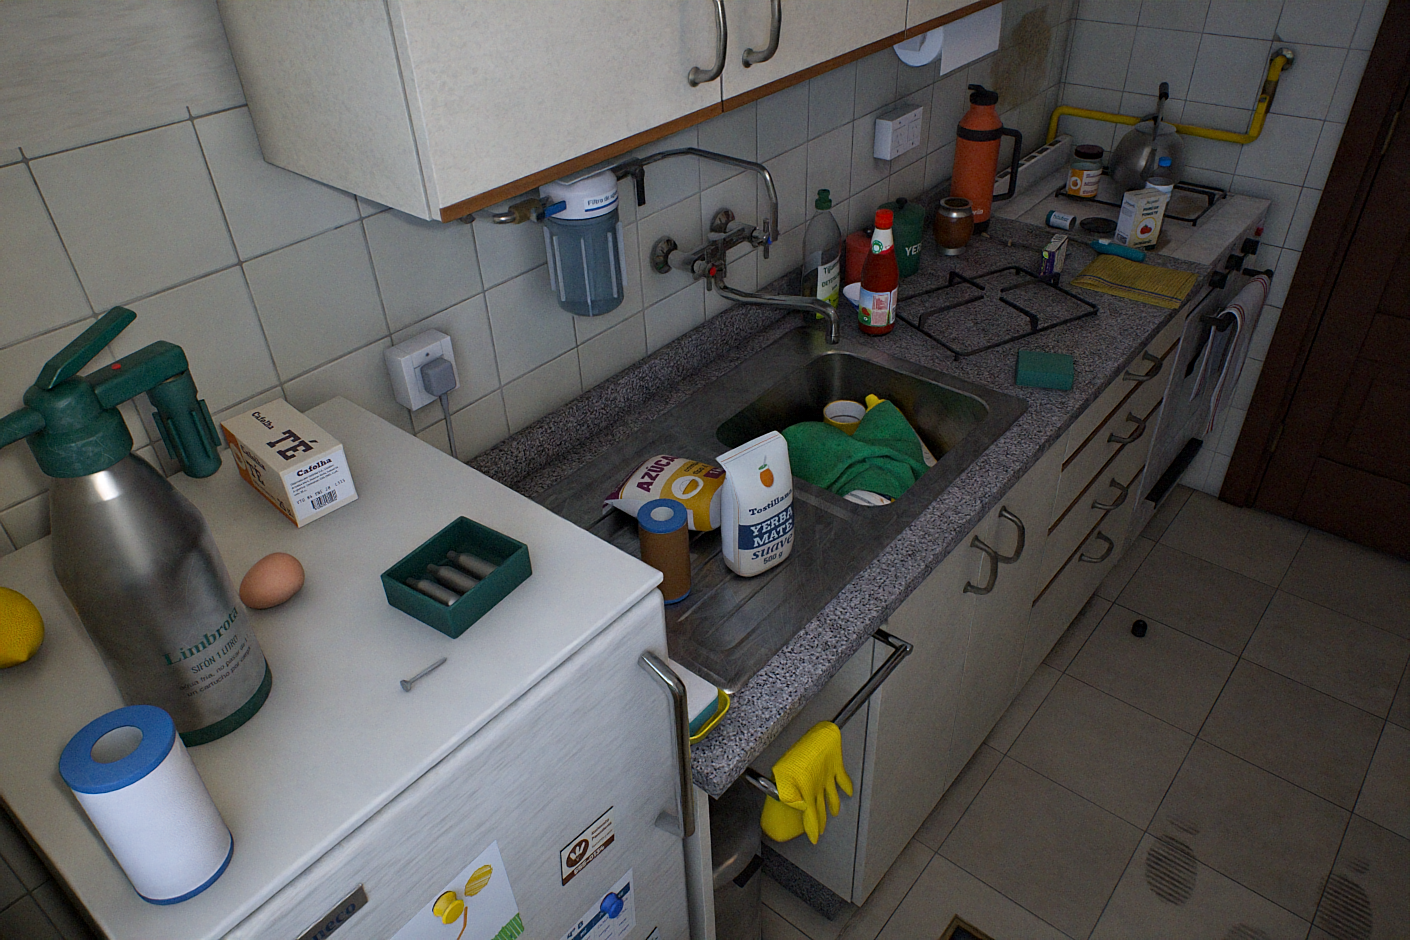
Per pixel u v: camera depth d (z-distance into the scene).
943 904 1.895
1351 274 2.386
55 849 0.703
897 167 2.106
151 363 0.677
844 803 1.653
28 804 0.734
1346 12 2.160
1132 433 2.124
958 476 1.486
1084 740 2.192
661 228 1.590
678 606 1.286
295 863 0.687
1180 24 2.369
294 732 0.779
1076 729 2.217
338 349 1.210
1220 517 2.795
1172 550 2.689
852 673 1.474
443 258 1.282
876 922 1.870
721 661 1.198
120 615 0.688
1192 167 2.498
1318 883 1.911
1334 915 1.860
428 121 0.850
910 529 1.391
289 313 1.143
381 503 1.014
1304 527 2.749
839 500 1.445
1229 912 1.869
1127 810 2.048
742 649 1.212
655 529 1.216
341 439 1.112
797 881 1.885
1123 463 2.161
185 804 0.639
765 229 1.640
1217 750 2.161
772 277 1.887
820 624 1.246
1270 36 2.266
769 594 1.299
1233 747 2.167
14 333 0.938
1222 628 2.452
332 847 0.715
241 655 0.768
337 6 0.845
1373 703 2.253
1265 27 2.265
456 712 0.789
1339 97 2.238
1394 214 2.275
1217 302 2.315
